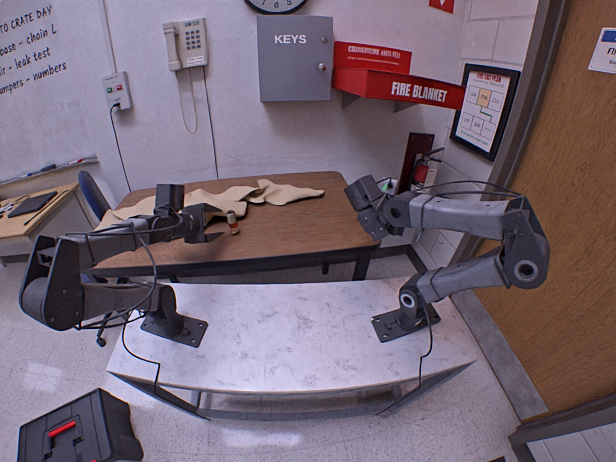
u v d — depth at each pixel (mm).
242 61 825
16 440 486
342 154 1175
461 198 1115
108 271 620
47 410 648
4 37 541
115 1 531
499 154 814
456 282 371
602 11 296
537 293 741
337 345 509
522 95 626
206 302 594
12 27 532
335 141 1126
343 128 1088
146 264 637
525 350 768
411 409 875
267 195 917
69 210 1317
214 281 1515
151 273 697
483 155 892
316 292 635
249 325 547
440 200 379
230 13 688
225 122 978
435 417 825
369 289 642
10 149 896
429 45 855
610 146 403
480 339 1082
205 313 566
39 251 208
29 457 372
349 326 550
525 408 694
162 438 718
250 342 510
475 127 917
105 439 519
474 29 741
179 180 1105
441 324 539
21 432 420
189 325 523
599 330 450
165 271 702
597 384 416
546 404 595
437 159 1160
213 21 694
